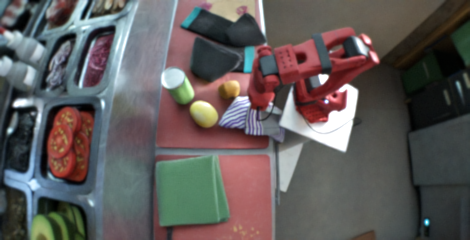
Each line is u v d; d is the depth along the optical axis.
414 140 1.254
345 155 1.341
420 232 1.130
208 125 0.456
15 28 0.298
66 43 0.346
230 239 0.416
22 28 0.321
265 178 0.456
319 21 1.159
